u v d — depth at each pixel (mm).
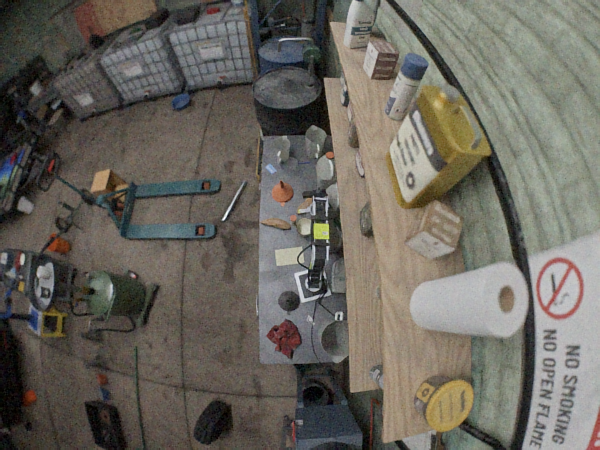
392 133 616
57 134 2975
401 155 491
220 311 2114
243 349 2001
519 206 322
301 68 1955
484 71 352
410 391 398
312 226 1003
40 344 1734
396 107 589
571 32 106
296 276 1374
